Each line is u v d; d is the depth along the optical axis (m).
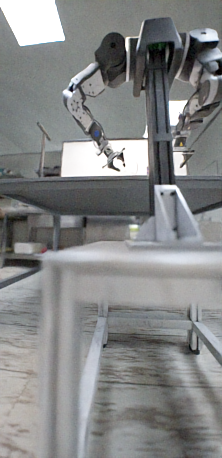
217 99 0.309
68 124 3.330
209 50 0.308
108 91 2.517
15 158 2.420
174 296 0.115
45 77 2.260
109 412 0.273
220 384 0.326
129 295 0.119
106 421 0.258
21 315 0.627
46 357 0.118
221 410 0.271
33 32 1.107
